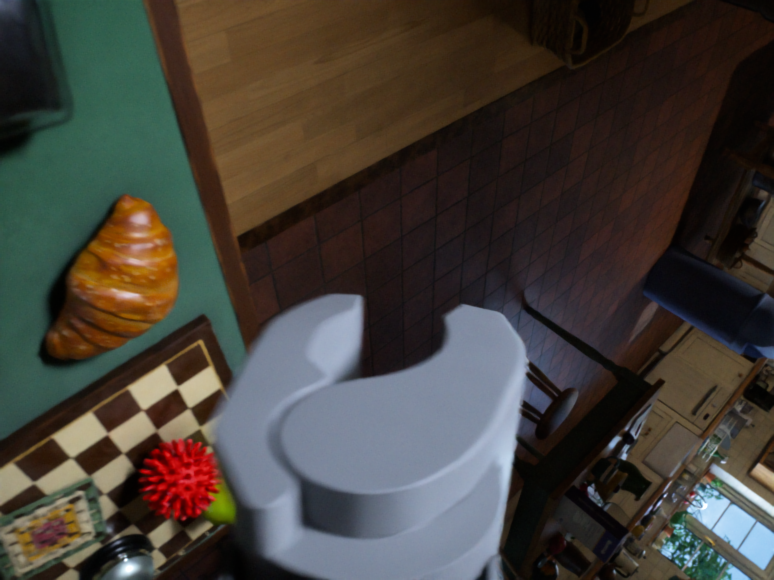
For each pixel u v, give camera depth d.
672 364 6.062
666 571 5.160
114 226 0.423
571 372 4.323
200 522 0.712
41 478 0.504
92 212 0.428
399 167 1.782
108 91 0.391
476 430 0.139
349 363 0.212
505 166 2.196
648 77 2.641
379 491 0.120
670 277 4.319
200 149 0.463
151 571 0.631
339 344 0.202
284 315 0.196
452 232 2.184
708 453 5.882
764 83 4.001
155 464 0.555
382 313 2.148
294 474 0.125
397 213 1.899
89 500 0.560
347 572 0.116
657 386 2.633
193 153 0.460
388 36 1.487
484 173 2.123
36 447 0.484
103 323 0.433
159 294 0.447
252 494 0.117
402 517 0.124
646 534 5.411
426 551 0.122
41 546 0.541
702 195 4.324
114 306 0.424
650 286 4.441
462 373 0.162
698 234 4.867
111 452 0.548
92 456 0.534
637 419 2.588
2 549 0.508
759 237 5.989
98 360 0.501
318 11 1.310
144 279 0.432
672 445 5.405
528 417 2.912
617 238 3.478
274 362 0.164
